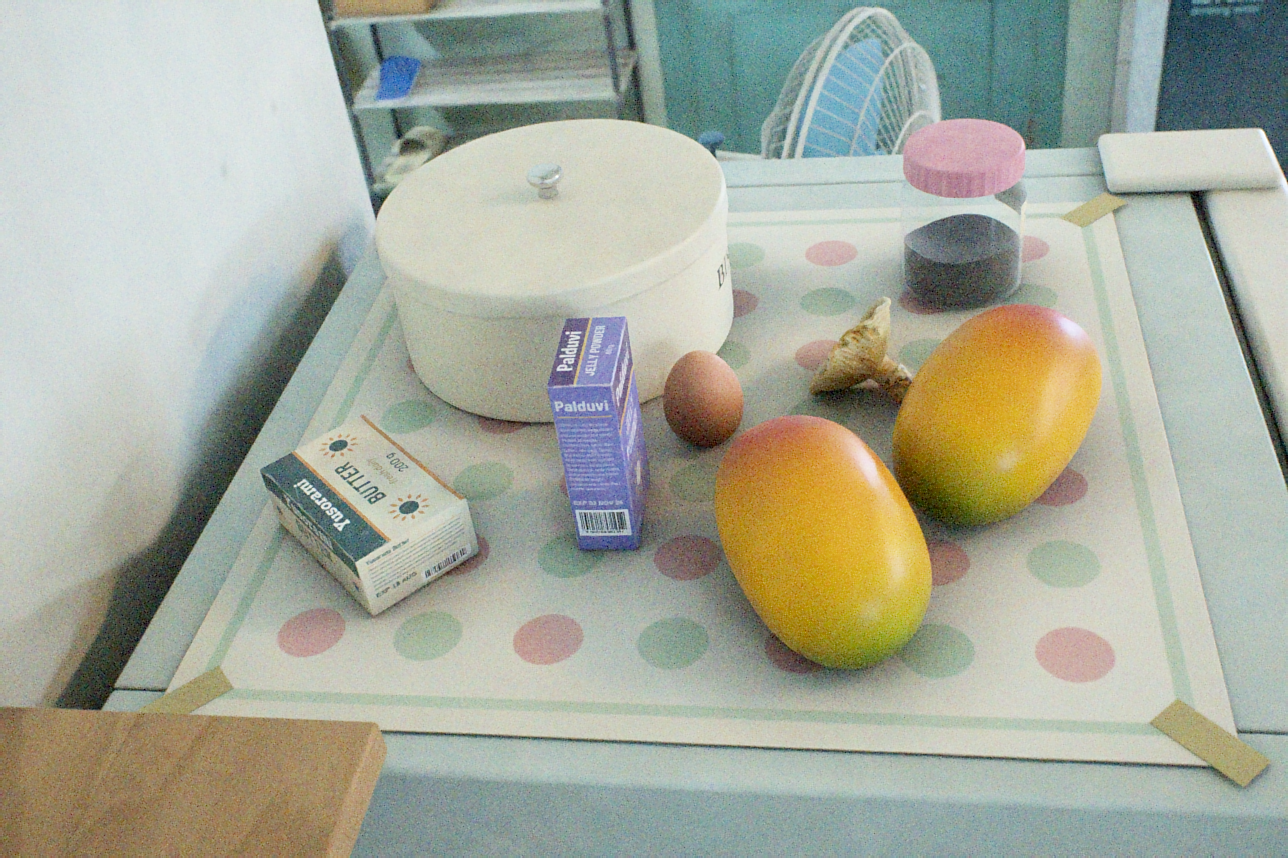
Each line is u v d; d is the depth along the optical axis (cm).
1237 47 268.3
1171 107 277.5
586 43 347.5
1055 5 323.9
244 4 87.5
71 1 69.3
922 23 332.0
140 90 75.6
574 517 66.3
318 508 66.8
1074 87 335.6
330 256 100.5
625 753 57.8
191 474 80.8
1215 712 55.6
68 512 68.9
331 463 69.6
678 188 77.5
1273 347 74.1
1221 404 71.1
